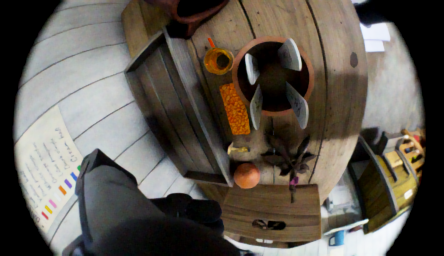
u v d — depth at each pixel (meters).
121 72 0.261
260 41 0.094
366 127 0.589
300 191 0.283
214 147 0.275
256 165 0.325
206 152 0.358
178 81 0.253
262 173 0.336
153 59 0.238
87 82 0.159
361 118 0.129
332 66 0.121
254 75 0.077
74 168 0.124
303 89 0.111
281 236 0.192
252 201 0.320
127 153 0.285
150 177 0.348
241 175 0.281
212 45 0.171
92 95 0.181
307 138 0.201
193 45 0.203
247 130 0.255
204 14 0.133
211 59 0.198
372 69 0.301
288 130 0.230
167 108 0.316
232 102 0.231
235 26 0.153
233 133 0.275
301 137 0.225
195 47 0.201
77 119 0.145
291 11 0.098
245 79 0.147
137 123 0.324
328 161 0.221
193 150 0.379
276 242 0.403
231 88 0.215
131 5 0.143
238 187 0.386
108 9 0.113
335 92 0.143
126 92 0.283
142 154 0.333
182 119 0.318
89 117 0.179
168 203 0.079
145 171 0.334
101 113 0.213
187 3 0.123
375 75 0.301
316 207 0.213
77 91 0.135
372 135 0.561
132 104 0.306
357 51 0.072
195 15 0.132
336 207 0.560
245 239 0.482
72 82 0.114
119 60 0.240
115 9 0.138
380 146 0.344
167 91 0.281
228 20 0.149
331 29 0.081
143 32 0.204
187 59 0.205
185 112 0.305
